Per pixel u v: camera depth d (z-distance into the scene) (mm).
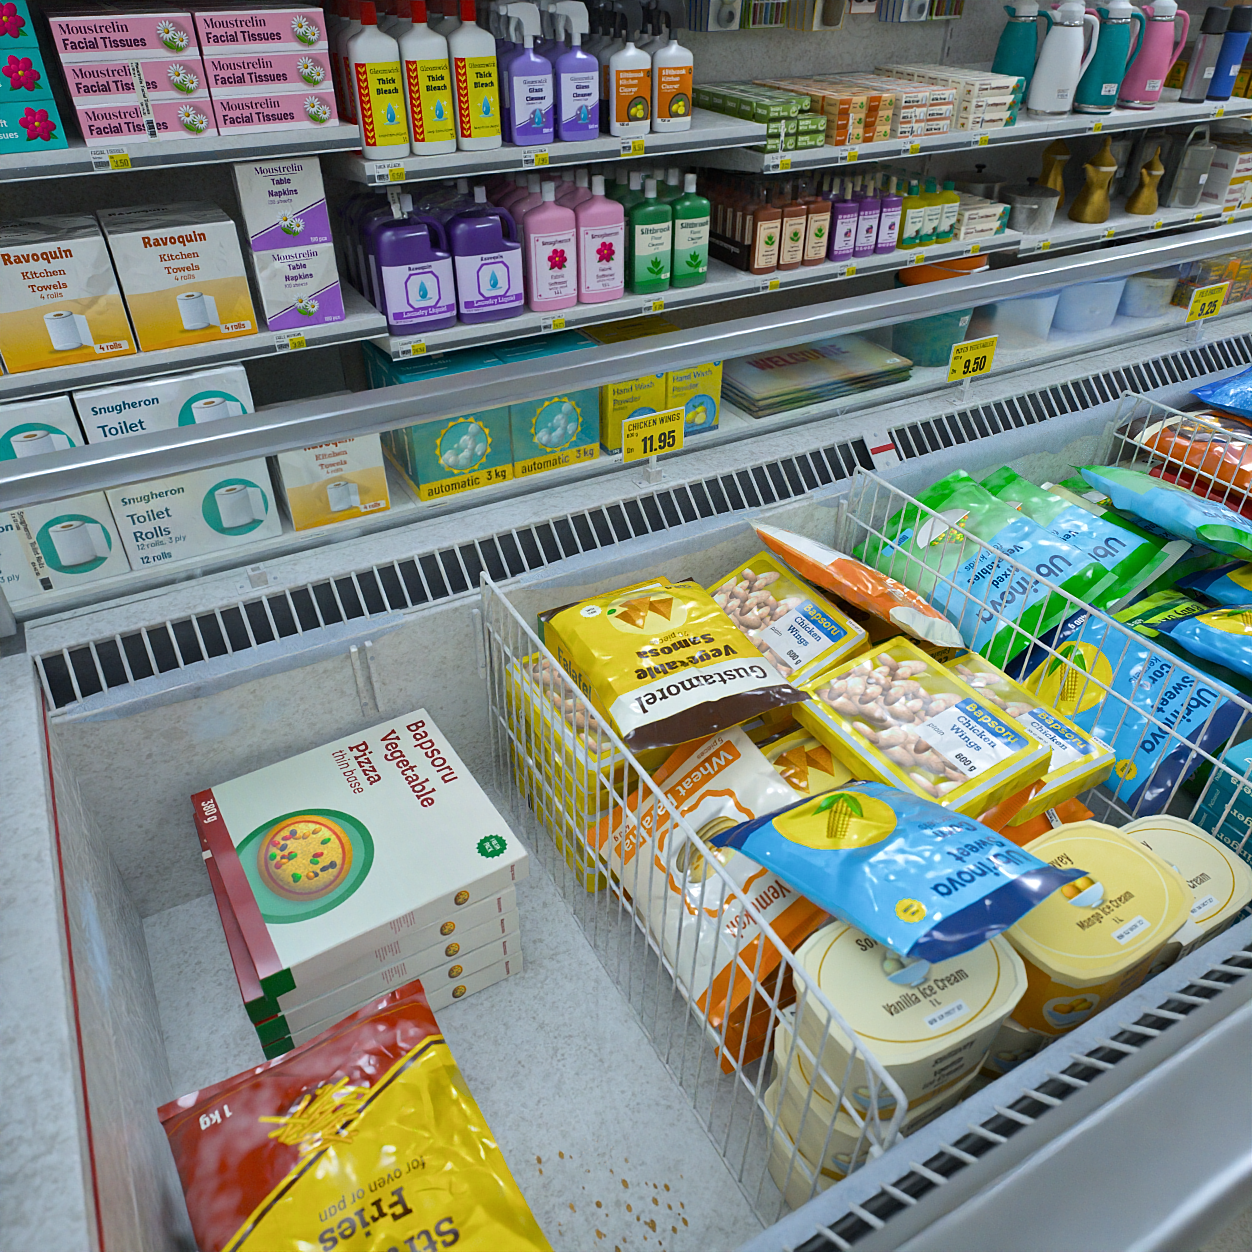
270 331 2069
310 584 1069
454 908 956
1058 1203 396
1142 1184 402
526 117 2093
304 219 1979
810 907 867
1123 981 774
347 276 2423
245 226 1958
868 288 3379
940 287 1383
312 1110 763
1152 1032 659
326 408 1036
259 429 995
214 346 2003
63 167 1724
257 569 1054
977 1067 776
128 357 1945
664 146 2257
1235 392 1552
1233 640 1095
